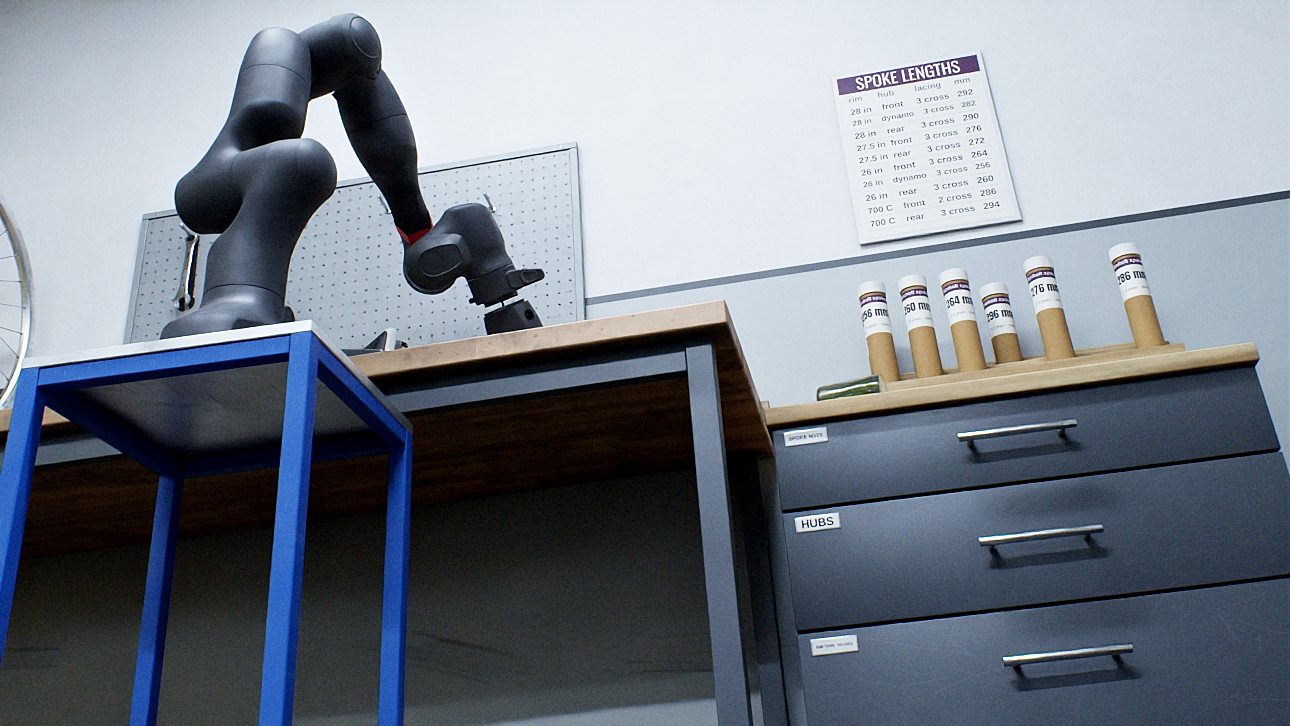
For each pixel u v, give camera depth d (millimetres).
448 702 2211
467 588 2301
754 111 2677
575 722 2154
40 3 3257
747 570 2219
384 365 1836
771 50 2744
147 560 2450
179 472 1813
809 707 1655
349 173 2804
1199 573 1642
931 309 2385
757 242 2525
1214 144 2437
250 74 1888
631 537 2287
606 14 2881
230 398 1646
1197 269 2324
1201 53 2537
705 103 2711
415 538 2366
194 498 2245
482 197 2686
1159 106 2498
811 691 1664
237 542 2432
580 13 2897
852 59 2692
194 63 3051
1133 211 2403
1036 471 1744
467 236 2130
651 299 2510
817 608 1712
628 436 2142
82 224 2880
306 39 2016
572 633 2226
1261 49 2515
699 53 2778
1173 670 1594
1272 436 1706
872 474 1785
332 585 2354
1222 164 2414
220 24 3096
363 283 2640
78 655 2384
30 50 3181
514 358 1815
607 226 2611
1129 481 1714
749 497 2214
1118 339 2290
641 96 2753
